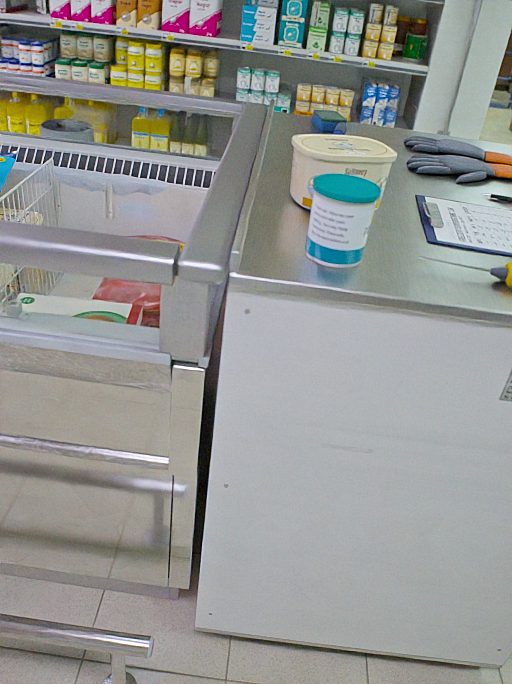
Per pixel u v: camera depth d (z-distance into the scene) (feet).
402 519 3.292
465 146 4.566
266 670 4.048
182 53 10.144
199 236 2.690
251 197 3.046
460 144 4.585
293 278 2.555
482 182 4.102
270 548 3.515
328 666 4.118
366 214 2.571
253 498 3.290
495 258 2.994
